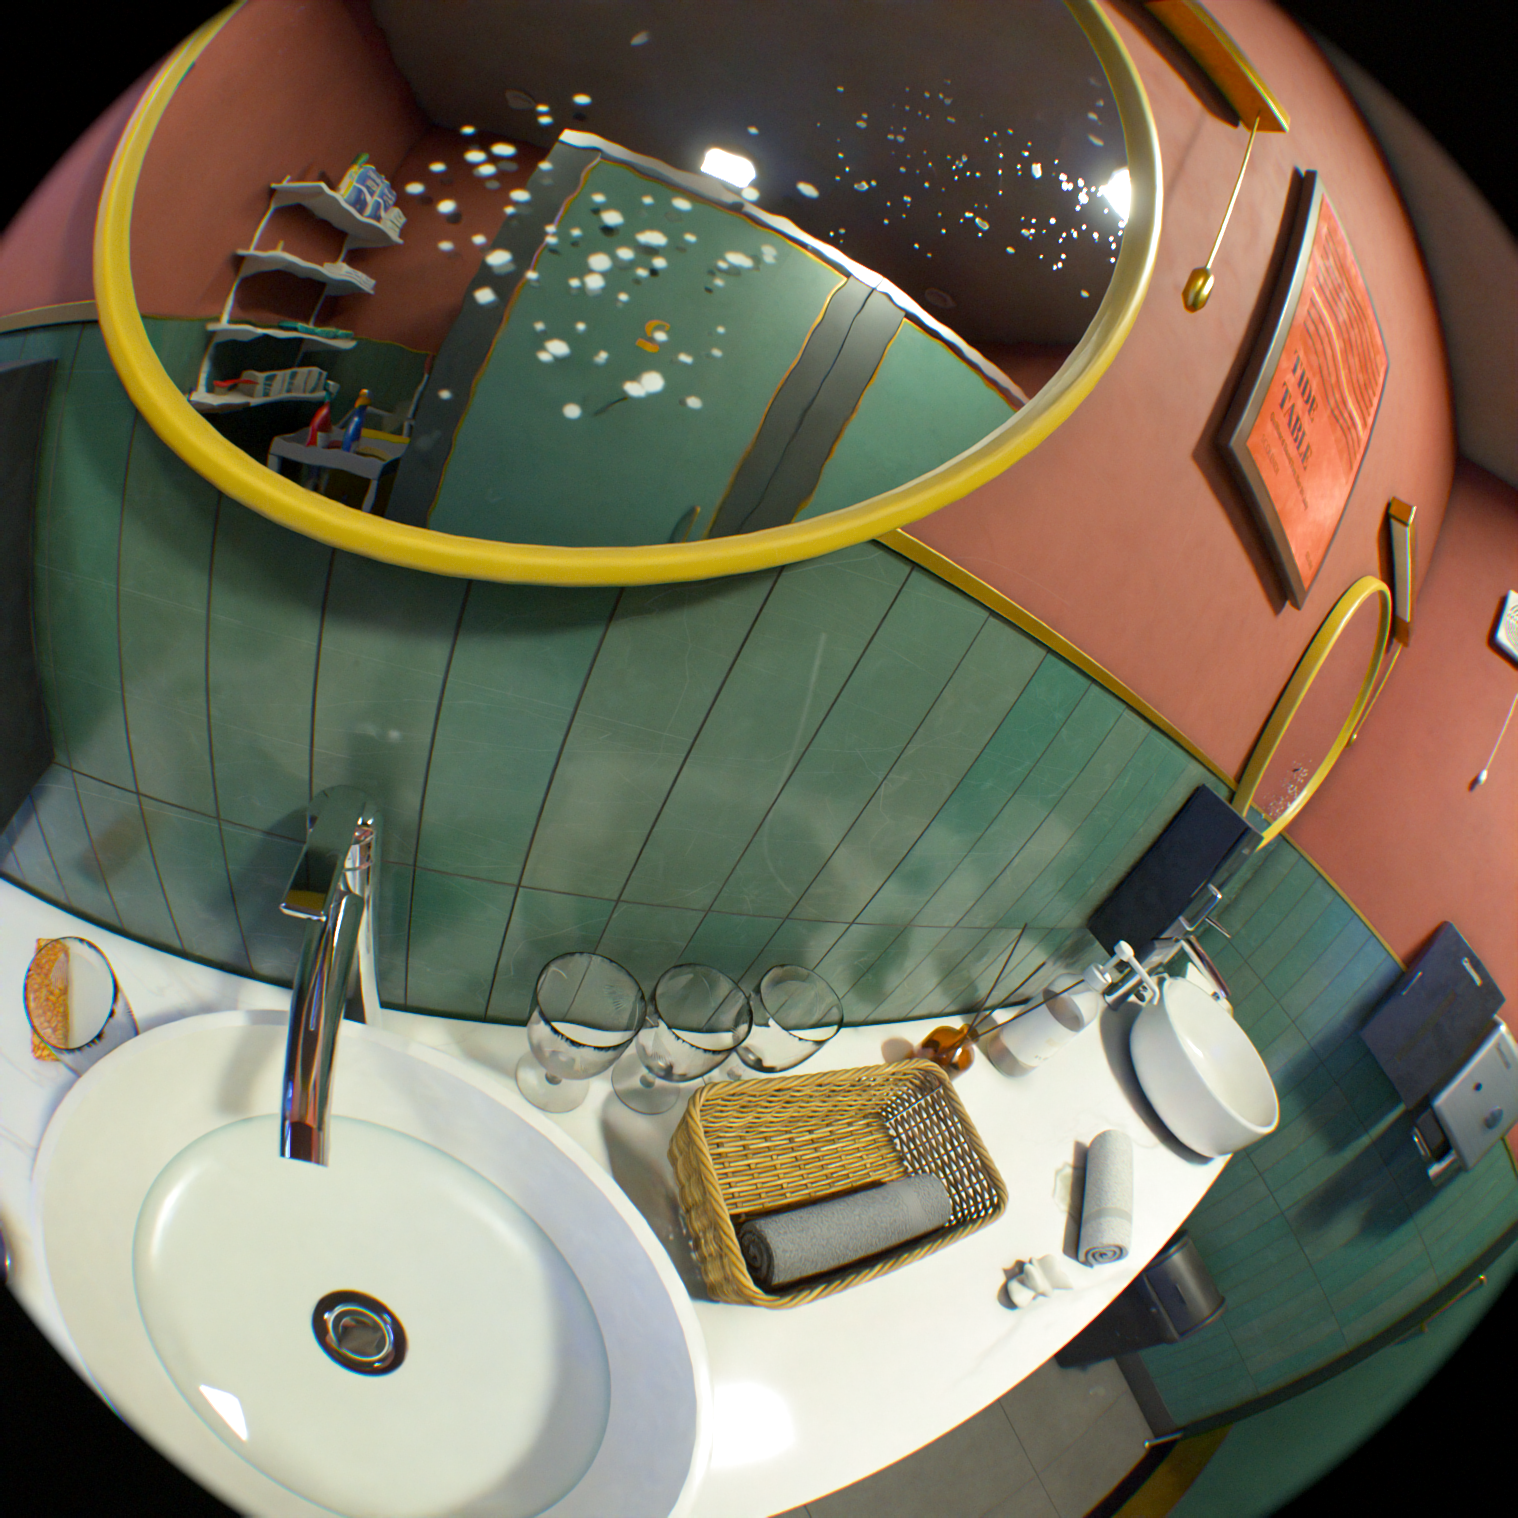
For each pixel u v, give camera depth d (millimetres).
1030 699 415
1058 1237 453
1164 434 307
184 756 232
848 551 302
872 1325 323
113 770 210
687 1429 146
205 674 216
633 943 442
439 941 380
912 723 391
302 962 211
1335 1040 744
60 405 83
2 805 114
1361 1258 351
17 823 172
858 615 328
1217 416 306
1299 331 239
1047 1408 622
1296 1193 643
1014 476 302
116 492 137
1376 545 500
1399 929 677
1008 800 483
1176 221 198
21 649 122
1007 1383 271
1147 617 408
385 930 359
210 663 214
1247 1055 777
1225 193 174
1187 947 848
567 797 342
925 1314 342
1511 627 411
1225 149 142
